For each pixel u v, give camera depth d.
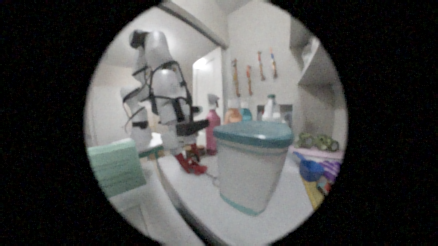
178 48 1.418
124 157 0.115
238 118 0.450
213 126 0.312
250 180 0.083
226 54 0.853
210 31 0.572
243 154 0.086
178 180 0.179
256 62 0.668
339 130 0.250
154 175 0.183
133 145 0.138
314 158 0.193
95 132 1.033
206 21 0.493
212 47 1.508
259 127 0.121
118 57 1.026
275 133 0.079
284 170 0.185
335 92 0.272
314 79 0.319
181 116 0.198
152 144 0.401
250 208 0.086
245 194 0.089
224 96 0.910
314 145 0.283
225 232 0.068
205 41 1.312
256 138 0.071
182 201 0.127
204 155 0.326
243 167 0.087
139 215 0.069
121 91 0.314
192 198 0.131
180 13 0.345
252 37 0.624
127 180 0.112
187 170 0.201
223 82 0.896
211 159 0.294
